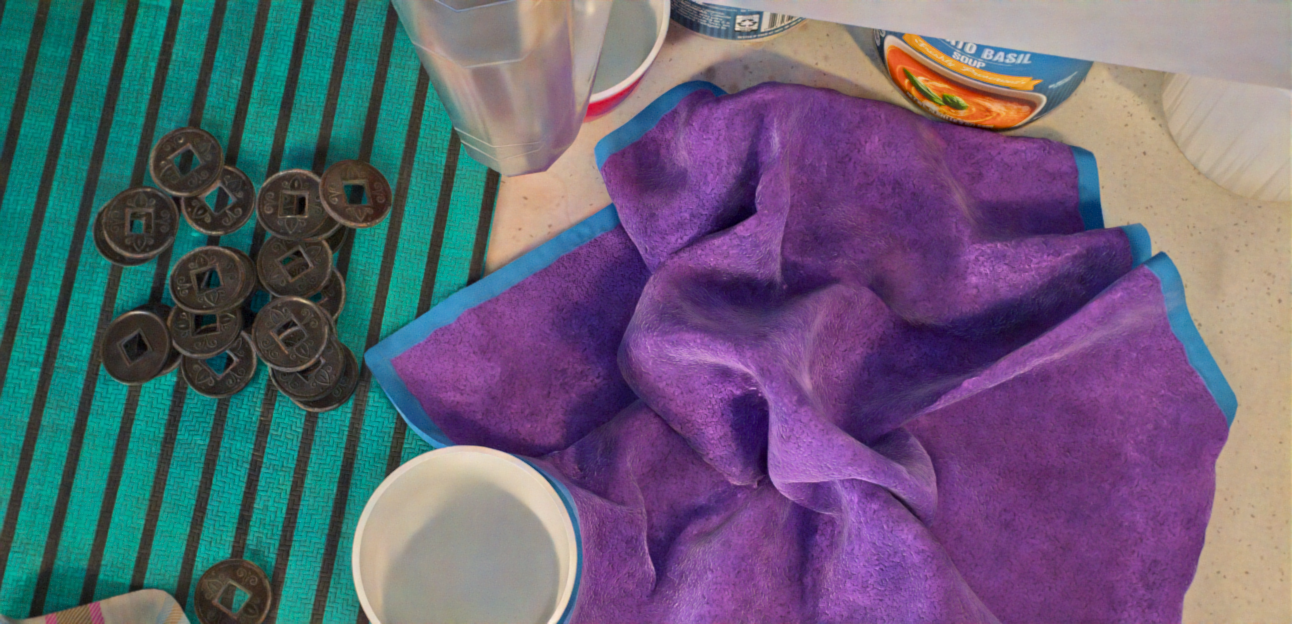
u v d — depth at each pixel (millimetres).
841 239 808
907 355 810
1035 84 789
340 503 797
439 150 831
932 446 798
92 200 826
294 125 833
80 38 842
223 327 806
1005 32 242
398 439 803
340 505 797
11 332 813
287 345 804
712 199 800
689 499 792
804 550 792
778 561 787
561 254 820
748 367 759
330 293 813
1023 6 235
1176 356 811
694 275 794
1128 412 805
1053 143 823
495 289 816
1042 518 794
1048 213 822
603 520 770
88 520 796
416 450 802
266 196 815
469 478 773
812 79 841
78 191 827
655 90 839
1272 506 799
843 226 811
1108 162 832
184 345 804
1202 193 829
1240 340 815
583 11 189
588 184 830
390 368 807
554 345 811
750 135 802
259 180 828
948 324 804
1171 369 809
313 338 802
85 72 839
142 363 803
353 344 812
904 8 240
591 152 833
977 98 803
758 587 778
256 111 835
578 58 187
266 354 801
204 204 823
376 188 823
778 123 796
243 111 835
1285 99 743
